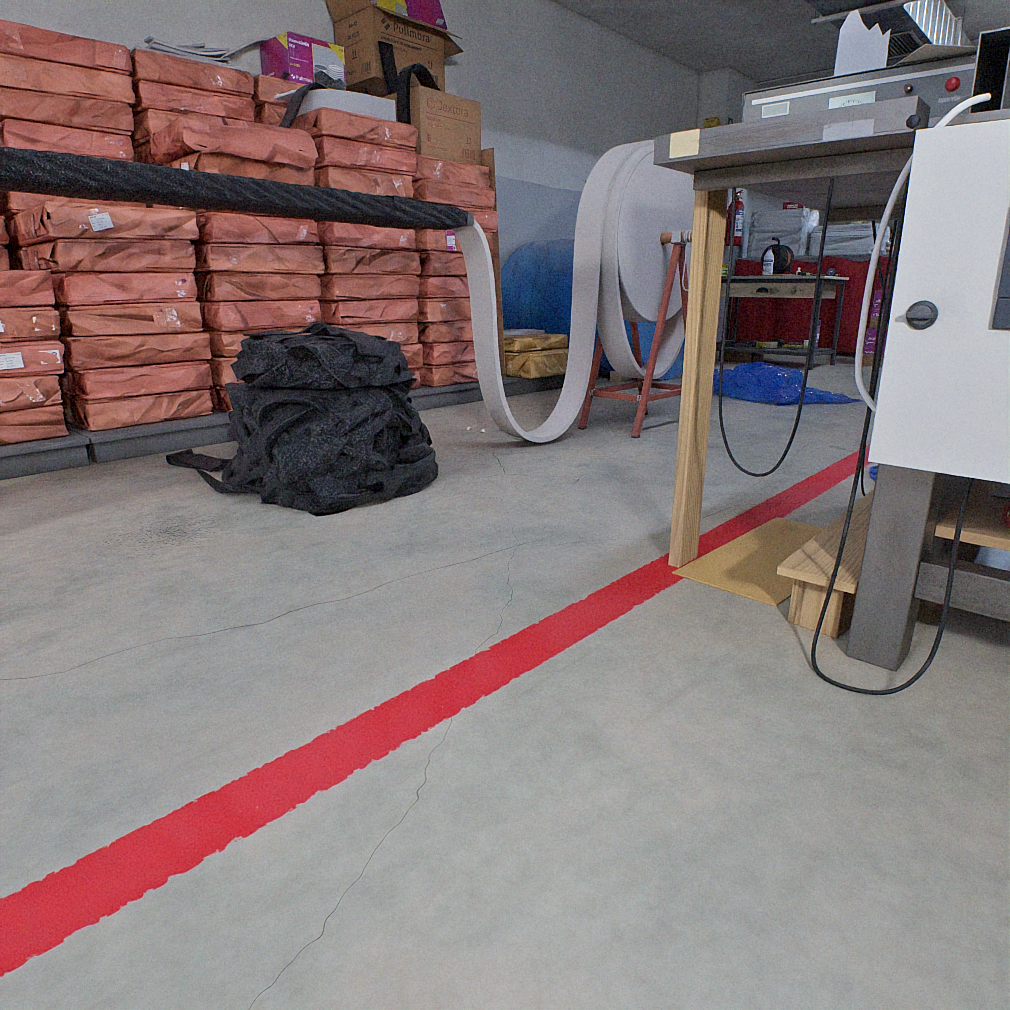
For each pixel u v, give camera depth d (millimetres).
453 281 3482
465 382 3697
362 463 1884
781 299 6791
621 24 5293
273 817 761
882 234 871
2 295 2121
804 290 5208
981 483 1268
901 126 844
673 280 2738
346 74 3618
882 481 1004
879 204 1519
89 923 624
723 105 6390
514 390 3940
